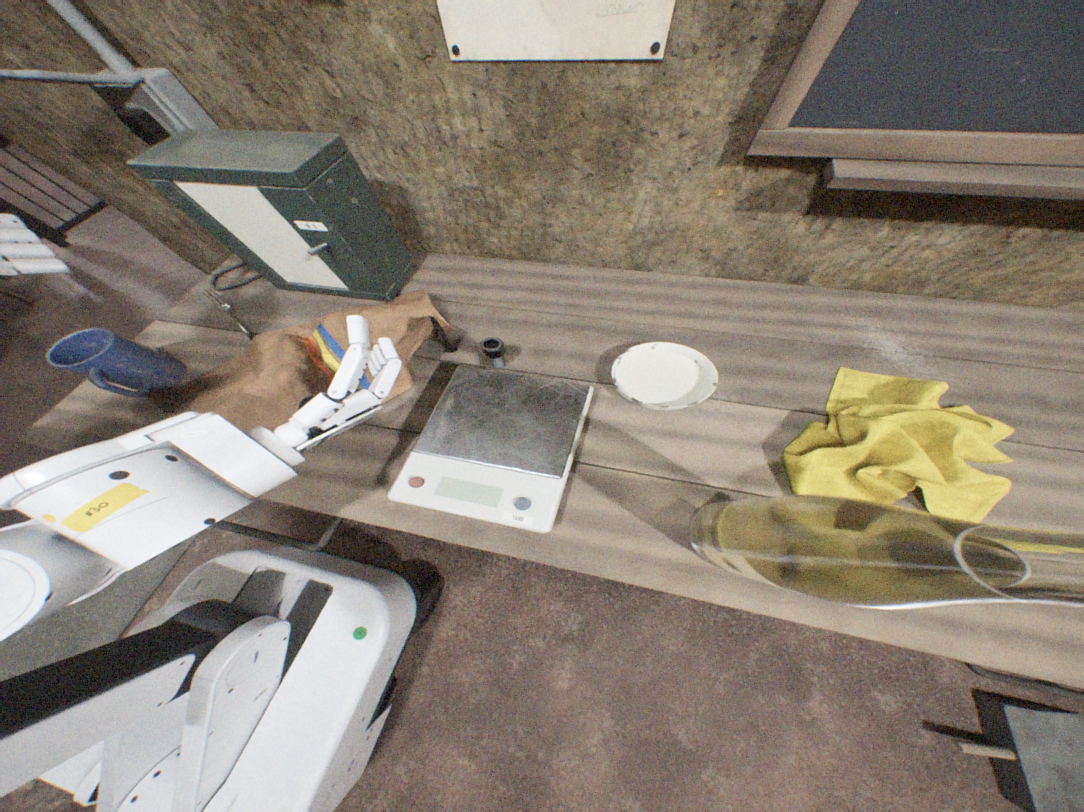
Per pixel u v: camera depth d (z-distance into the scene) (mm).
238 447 240
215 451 233
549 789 795
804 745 806
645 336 478
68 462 189
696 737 824
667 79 319
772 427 398
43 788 848
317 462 411
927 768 775
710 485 370
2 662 1012
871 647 890
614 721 847
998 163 316
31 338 1805
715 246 481
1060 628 290
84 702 383
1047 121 287
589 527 354
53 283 2040
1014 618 296
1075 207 351
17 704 360
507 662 920
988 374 416
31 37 396
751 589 318
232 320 545
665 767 801
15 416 1548
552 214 484
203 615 564
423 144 424
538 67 329
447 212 518
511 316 513
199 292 586
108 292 1965
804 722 826
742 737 819
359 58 351
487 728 855
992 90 277
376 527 1122
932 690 841
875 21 255
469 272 570
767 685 864
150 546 202
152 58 392
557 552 344
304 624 812
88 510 192
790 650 897
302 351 454
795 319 477
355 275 486
